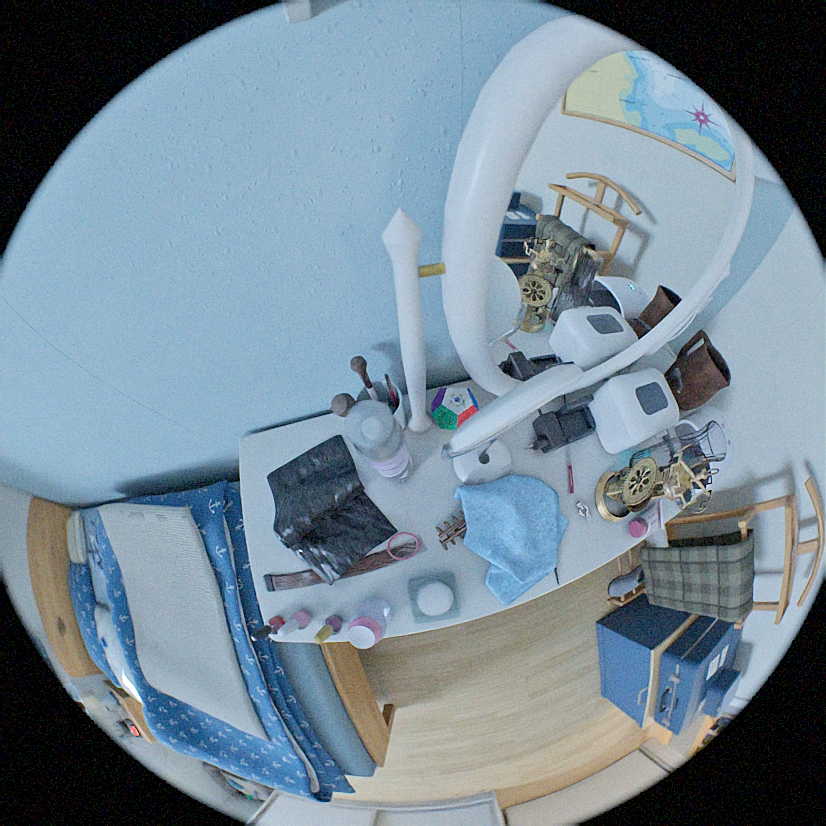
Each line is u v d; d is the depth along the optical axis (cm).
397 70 6.0
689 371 35.5
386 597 35.9
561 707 63.6
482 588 35.6
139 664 28.2
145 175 5.9
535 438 44.3
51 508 44.2
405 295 18.2
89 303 11.0
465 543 37.1
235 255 17.2
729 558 28.5
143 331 18.7
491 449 41.8
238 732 28.0
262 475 44.4
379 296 27.6
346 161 12.8
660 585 57.5
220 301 20.9
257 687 36.0
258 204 13.8
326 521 40.7
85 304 10.6
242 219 14.4
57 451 24.1
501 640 86.7
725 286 29.1
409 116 10.0
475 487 38.0
